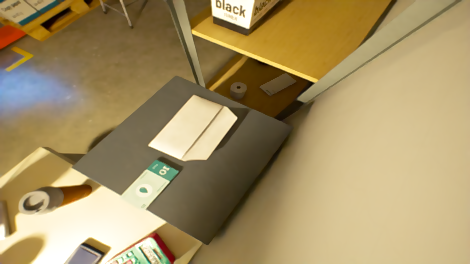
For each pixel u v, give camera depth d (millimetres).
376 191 123
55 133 1244
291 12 462
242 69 867
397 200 106
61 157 490
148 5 1720
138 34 1586
